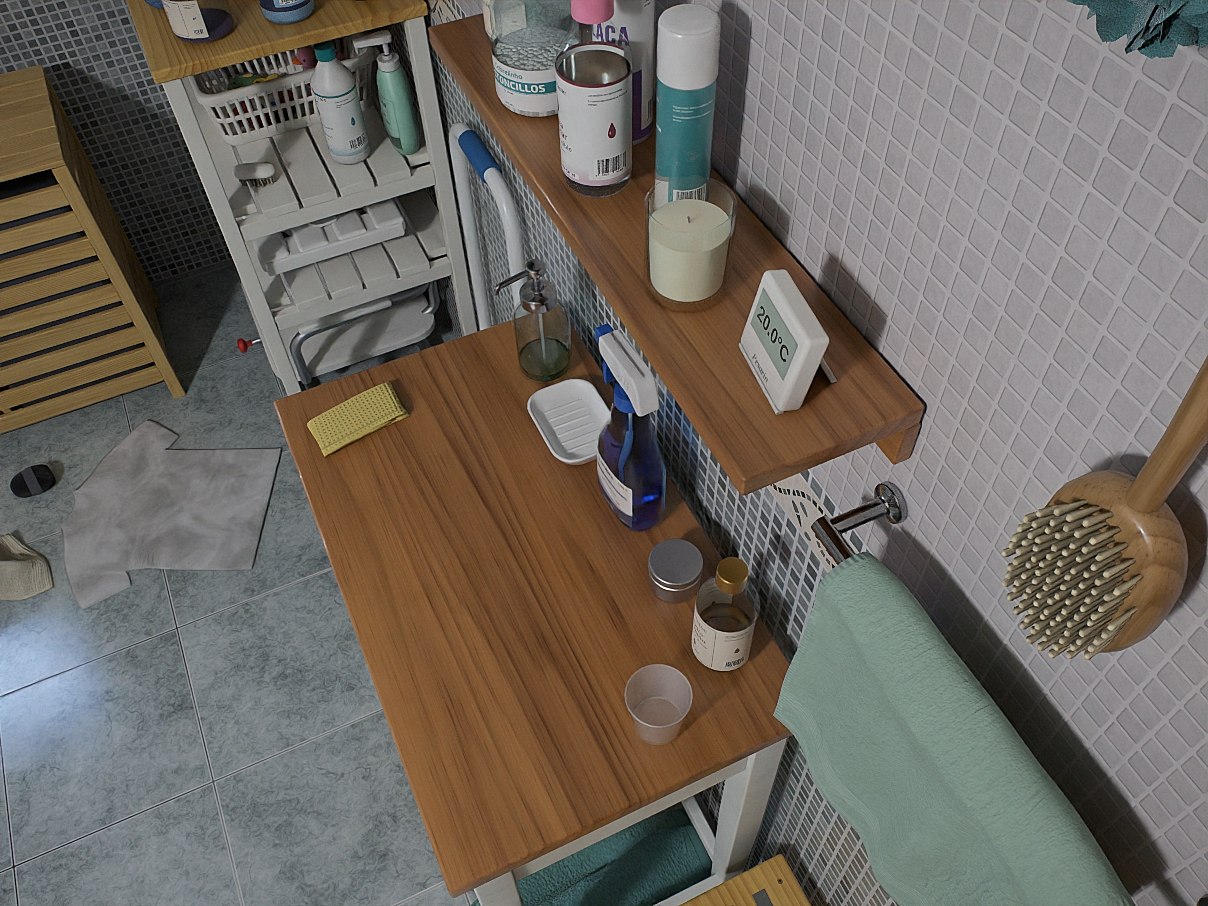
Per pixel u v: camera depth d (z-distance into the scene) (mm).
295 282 1884
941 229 611
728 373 709
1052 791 615
